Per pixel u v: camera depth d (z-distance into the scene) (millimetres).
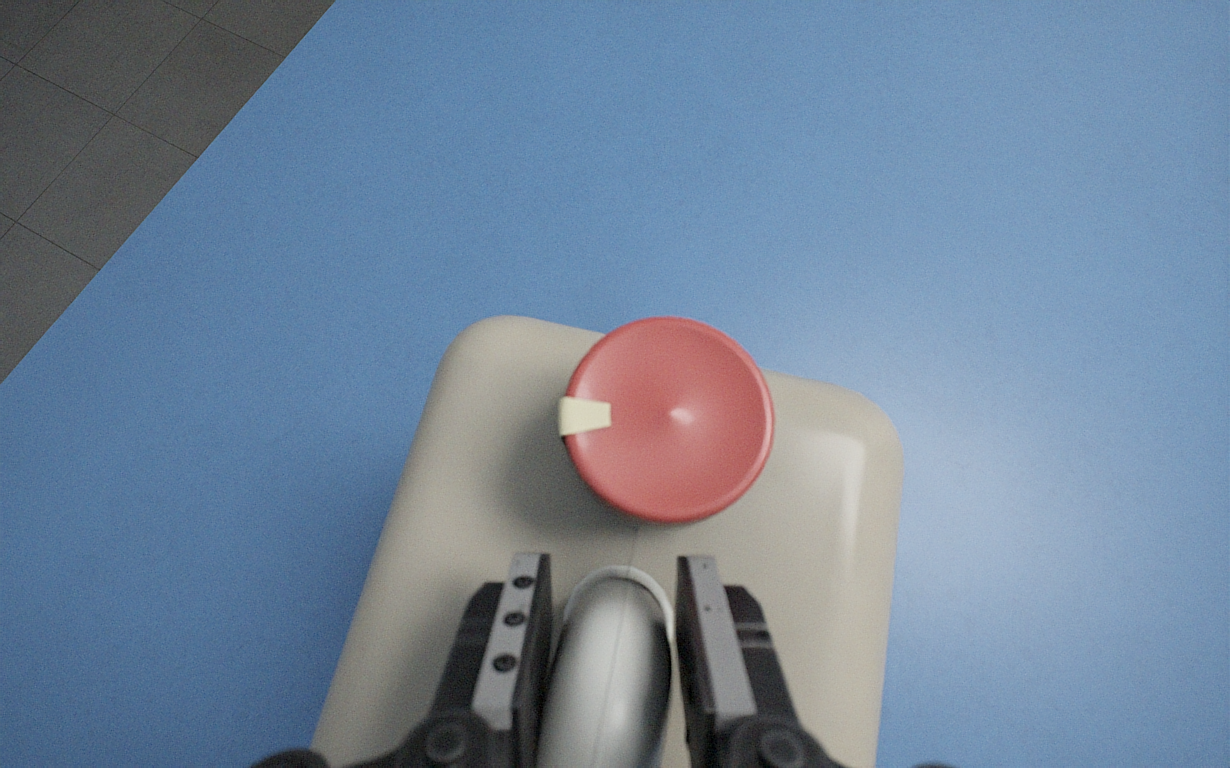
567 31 472
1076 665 331
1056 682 329
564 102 452
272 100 461
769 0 475
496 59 466
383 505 369
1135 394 374
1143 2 463
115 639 351
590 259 413
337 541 363
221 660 346
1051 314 391
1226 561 345
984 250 406
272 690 340
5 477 381
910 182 423
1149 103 436
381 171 439
